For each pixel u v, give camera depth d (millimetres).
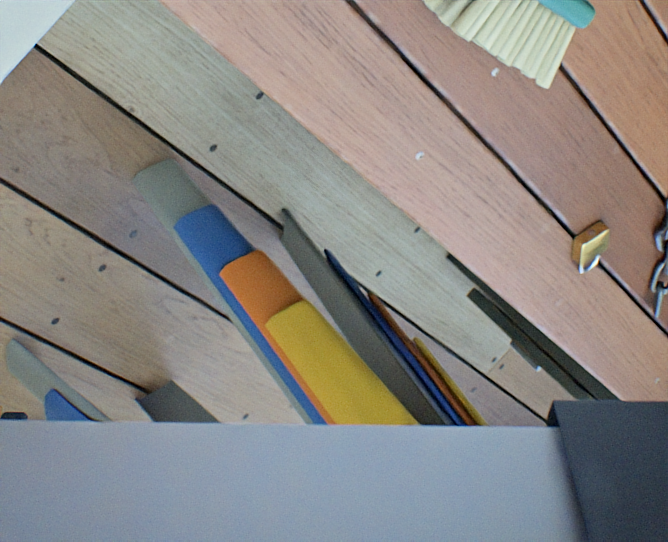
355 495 67
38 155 1935
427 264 2602
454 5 1412
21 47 526
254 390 2502
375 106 1471
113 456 70
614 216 1864
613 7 1619
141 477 69
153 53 1956
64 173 1979
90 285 2126
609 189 1821
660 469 67
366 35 1406
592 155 1756
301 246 2279
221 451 71
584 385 2447
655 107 1781
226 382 2443
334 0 1355
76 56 1882
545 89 1627
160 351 2299
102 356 2225
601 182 1801
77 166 1986
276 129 2179
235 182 2189
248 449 71
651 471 67
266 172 2218
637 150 1811
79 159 1981
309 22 1351
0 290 2026
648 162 1842
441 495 67
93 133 1971
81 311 2144
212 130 2101
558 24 1493
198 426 73
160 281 2211
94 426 73
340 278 2196
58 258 2058
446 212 1642
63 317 2129
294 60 1367
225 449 71
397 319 2641
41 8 522
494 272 1769
